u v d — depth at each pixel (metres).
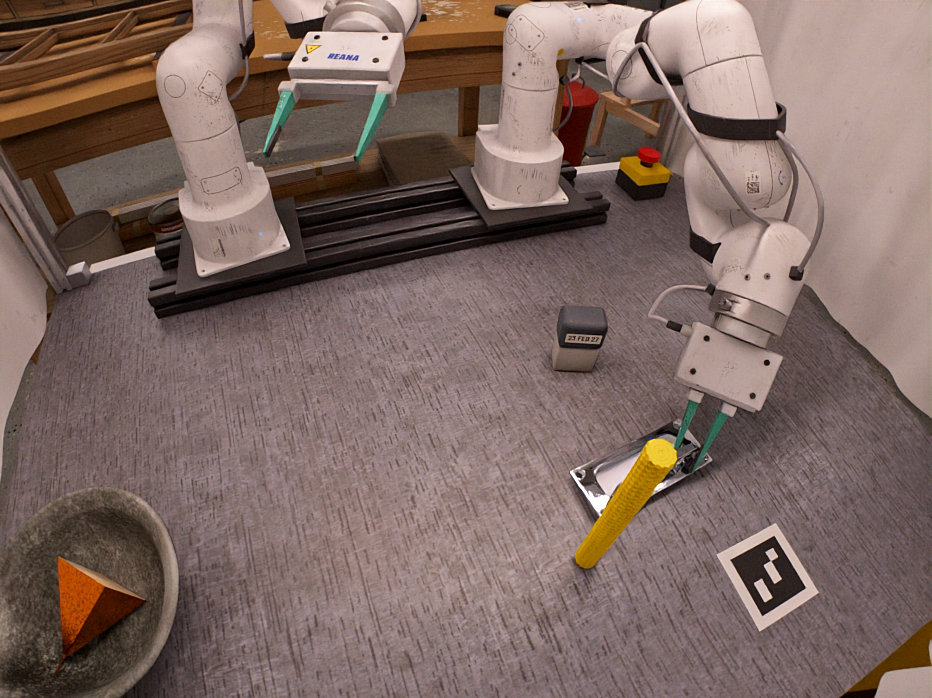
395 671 0.372
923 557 0.428
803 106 0.629
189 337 0.603
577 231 0.780
